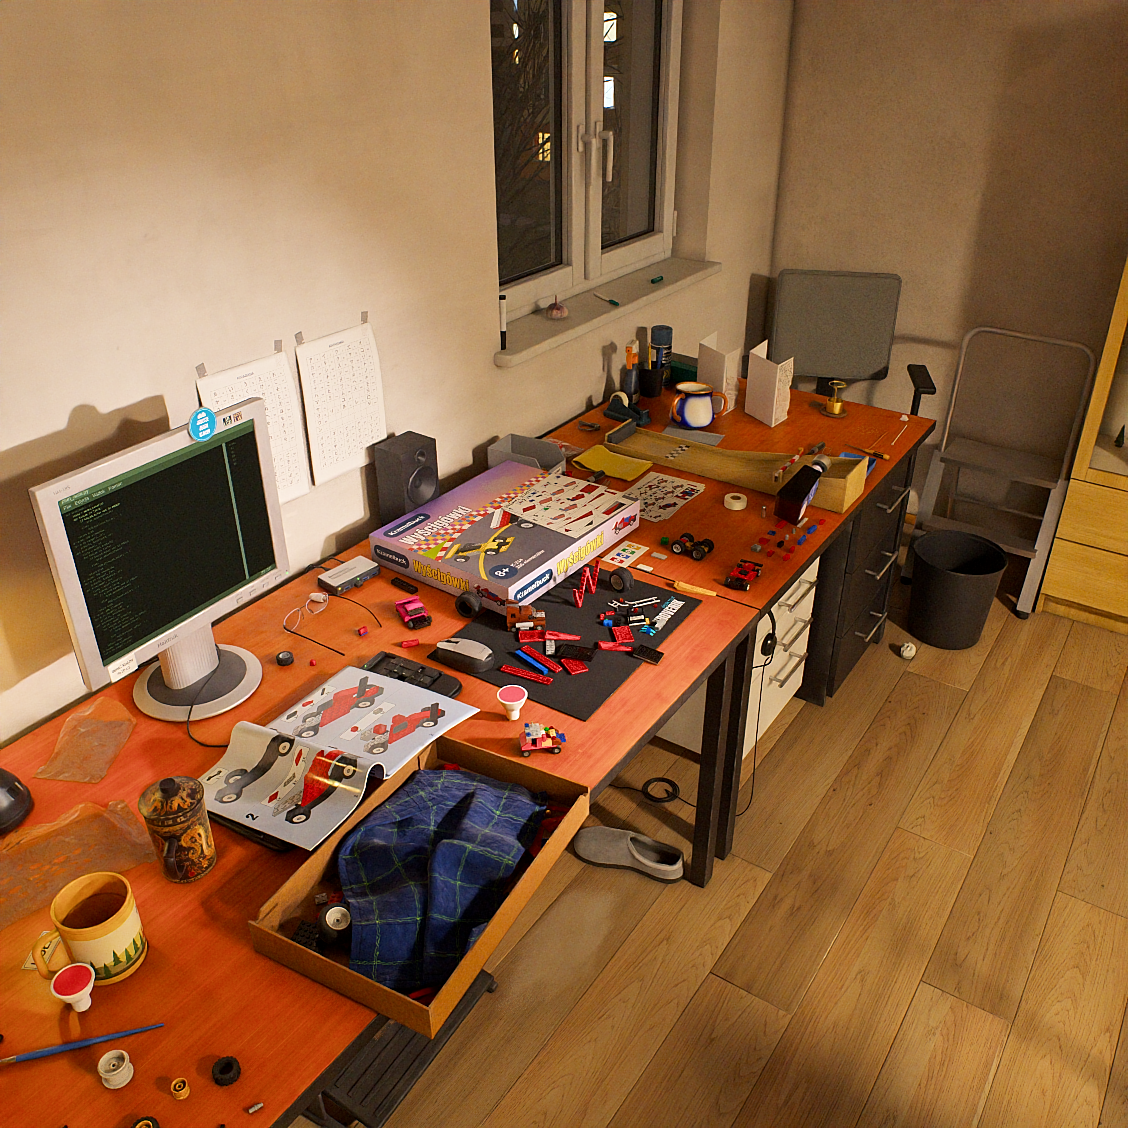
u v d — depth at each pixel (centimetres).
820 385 365.6
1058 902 225.1
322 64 179.8
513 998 205.0
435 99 206.0
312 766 147.3
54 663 168.7
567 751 160.5
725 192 326.4
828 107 337.8
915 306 349.6
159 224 162.1
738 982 208.0
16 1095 109.4
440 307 225.9
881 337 347.8
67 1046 114.0
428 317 223.5
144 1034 116.4
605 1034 197.7
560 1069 191.2
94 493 143.7
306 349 196.0
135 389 167.2
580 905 226.1
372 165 196.9
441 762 157.8
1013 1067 190.1
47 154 143.6
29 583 160.7
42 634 165.3
